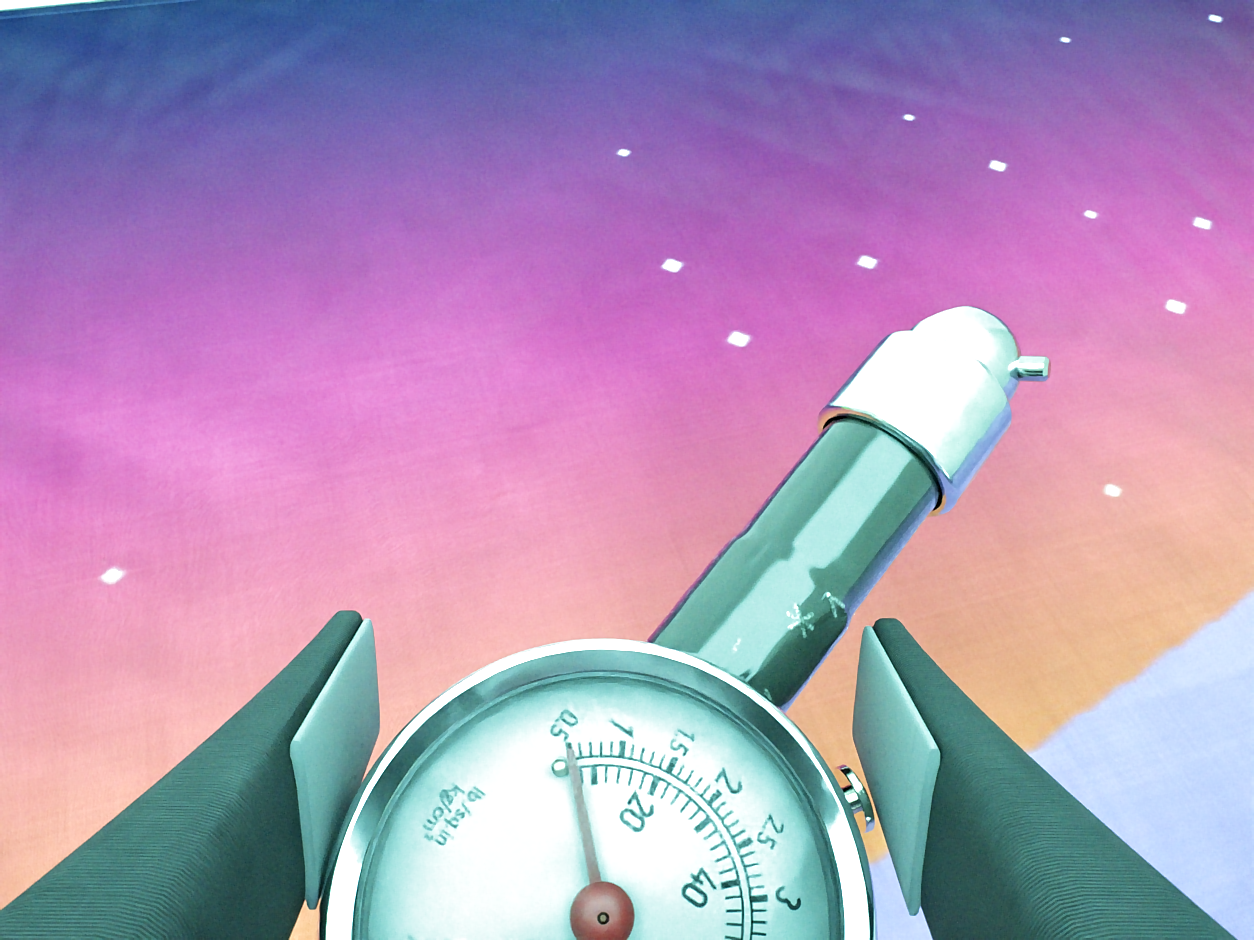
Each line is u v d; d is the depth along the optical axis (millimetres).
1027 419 344
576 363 348
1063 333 371
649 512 311
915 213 410
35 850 240
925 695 103
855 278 383
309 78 443
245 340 345
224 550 294
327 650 109
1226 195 430
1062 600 300
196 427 321
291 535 298
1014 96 467
